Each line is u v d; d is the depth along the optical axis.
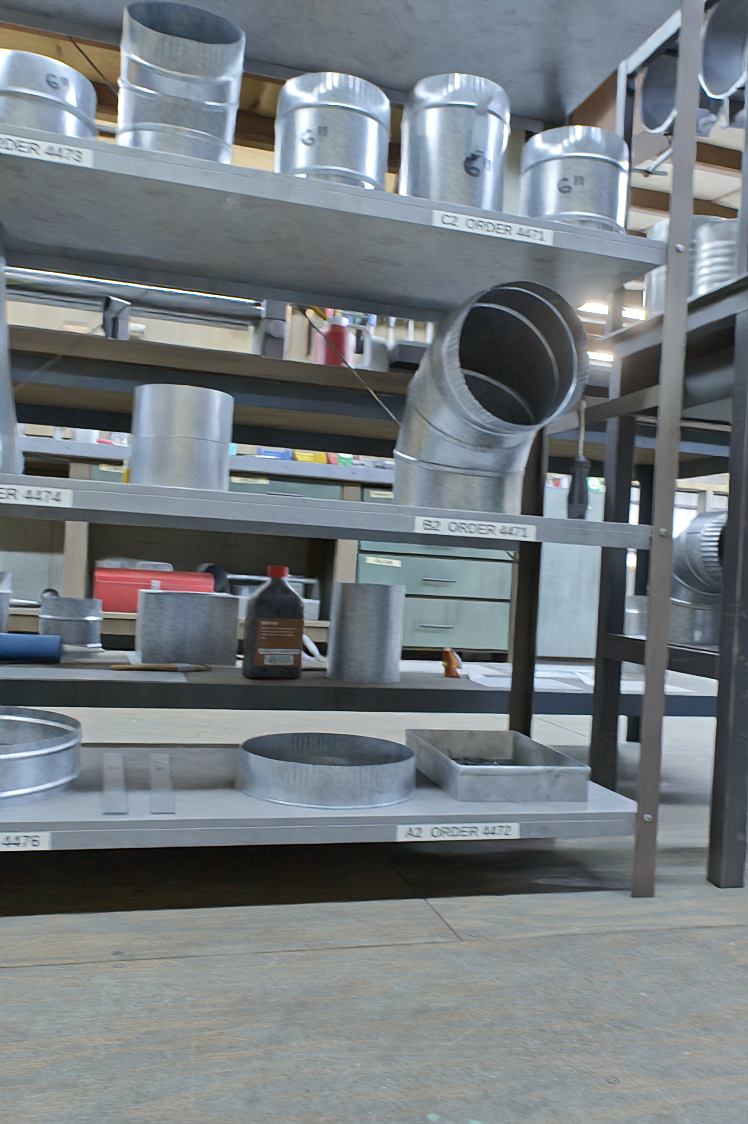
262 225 1.310
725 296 1.439
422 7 1.412
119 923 1.104
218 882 1.266
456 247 1.352
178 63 1.166
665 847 1.567
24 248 1.470
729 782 1.367
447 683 1.965
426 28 1.465
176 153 1.209
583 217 1.303
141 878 1.264
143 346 1.675
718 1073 0.840
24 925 1.081
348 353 1.838
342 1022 0.894
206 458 1.158
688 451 2.014
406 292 1.582
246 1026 0.875
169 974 0.976
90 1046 0.823
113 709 2.658
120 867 1.303
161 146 1.206
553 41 1.480
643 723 1.304
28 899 1.163
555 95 1.644
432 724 2.725
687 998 0.991
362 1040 0.862
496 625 4.241
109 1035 0.844
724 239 1.513
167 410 1.144
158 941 1.058
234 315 1.990
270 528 1.600
